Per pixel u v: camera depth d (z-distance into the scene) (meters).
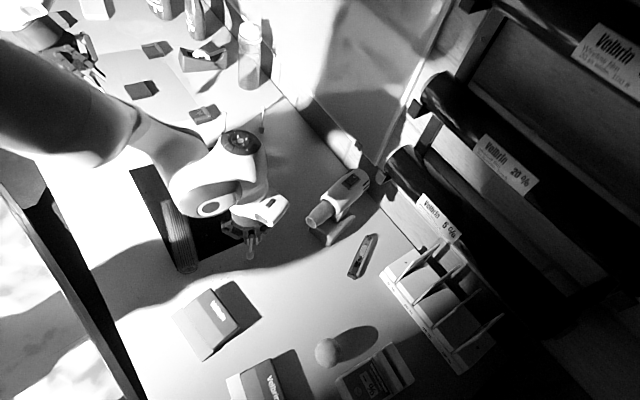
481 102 0.740
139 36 1.448
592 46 0.537
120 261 0.963
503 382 1.115
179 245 1.005
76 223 0.996
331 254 1.100
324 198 0.964
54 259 1.697
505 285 0.805
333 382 0.910
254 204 0.783
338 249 1.115
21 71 0.415
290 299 0.999
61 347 0.845
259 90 1.429
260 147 0.704
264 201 0.795
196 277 0.979
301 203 1.179
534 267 0.814
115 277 0.940
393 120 1.032
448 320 1.009
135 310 0.907
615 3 0.528
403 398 0.925
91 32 1.402
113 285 0.929
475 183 0.917
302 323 0.970
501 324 1.031
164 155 0.706
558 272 0.844
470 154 0.897
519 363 1.038
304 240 1.107
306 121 1.400
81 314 1.572
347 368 0.934
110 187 1.072
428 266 1.089
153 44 1.411
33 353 0.831
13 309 0.869
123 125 0.516
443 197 0.873
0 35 1.298
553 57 0.692
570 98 0.695
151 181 1.110
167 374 0.849
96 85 0.993
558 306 0.767
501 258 0.811
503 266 0.806
